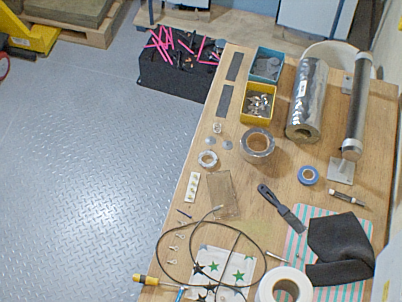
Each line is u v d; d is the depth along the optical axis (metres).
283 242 1.647
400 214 1.607
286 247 1.634
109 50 3.181
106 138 2.851
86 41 3.191
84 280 2.437
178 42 2.897
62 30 3.241
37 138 2.847
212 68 2.801
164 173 2.743
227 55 2.046
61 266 2.471
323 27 2.973
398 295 0.982
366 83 1.759
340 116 1.902
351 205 1.715
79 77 3.070
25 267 2.463
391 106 1.930
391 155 1.817
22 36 2.992
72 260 2.488
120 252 2.515
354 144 1.622
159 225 2.591
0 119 2.911
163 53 2.853
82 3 3.058
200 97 2.928
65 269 2.463
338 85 1.977
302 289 1.455
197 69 2.796
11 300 2.375
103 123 2.901
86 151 2.807
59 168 2.751
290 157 1.809
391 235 1.650
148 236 2.560
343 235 1.636
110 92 3.013
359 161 1.803
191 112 2.945
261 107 1.881
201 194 1.732
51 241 2.536
